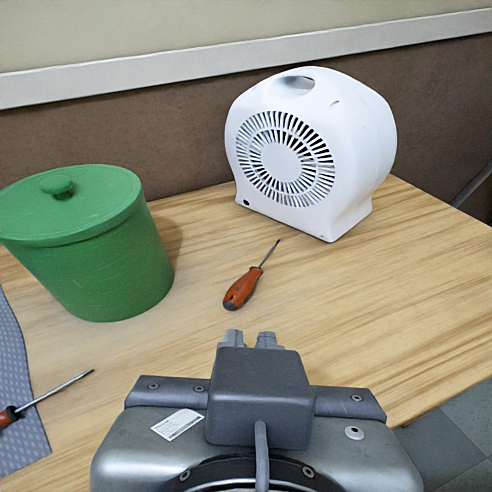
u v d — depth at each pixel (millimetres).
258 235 504
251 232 511
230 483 84
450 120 765
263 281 432
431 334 358
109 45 408
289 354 128
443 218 512
